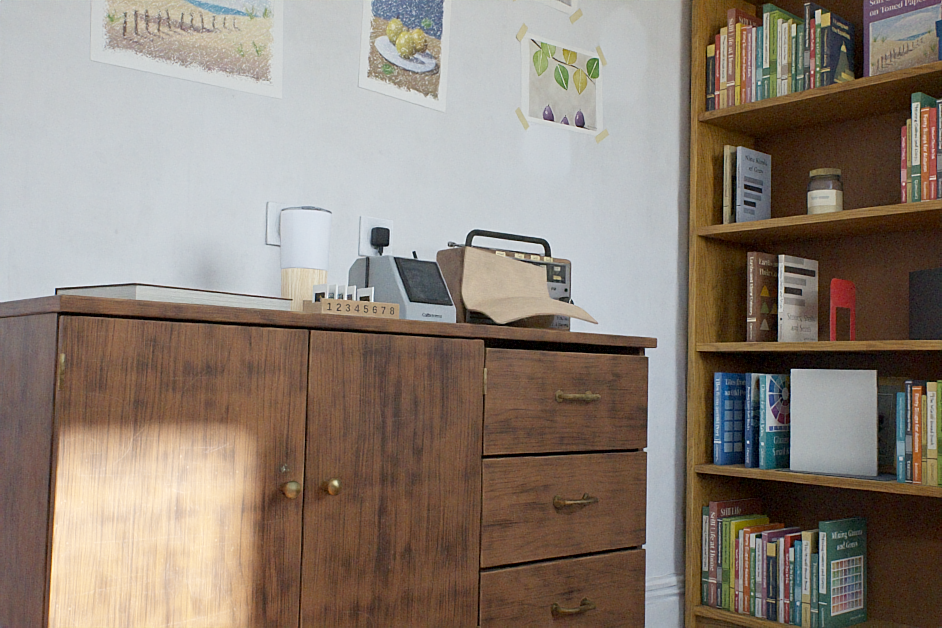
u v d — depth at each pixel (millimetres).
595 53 2624
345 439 1549
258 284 1947
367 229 2112
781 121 2781
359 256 2107
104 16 1759
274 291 1970
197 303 1507
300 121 2021
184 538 1369
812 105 2616
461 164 2304
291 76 2010
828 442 2538
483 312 1860
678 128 2854
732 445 2754
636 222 2717
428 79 2244
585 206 2582
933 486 2272
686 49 2890
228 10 1919
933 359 2549
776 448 2654
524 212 2435
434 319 1804
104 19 1759
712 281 2819
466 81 2322
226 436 1415
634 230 2711
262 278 1953
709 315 2805
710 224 2821
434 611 1655
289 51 2009
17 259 1652
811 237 2768
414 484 1635
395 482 1610
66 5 1718
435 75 2258
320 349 1523
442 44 2274
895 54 2513
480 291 1995
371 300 1681
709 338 2802
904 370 2603
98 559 1291
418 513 1639
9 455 1390
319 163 2048
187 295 1493
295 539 1485
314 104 2044
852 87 2461
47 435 1284
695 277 2767
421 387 1651
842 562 2516
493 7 2386
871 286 2683
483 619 1726
